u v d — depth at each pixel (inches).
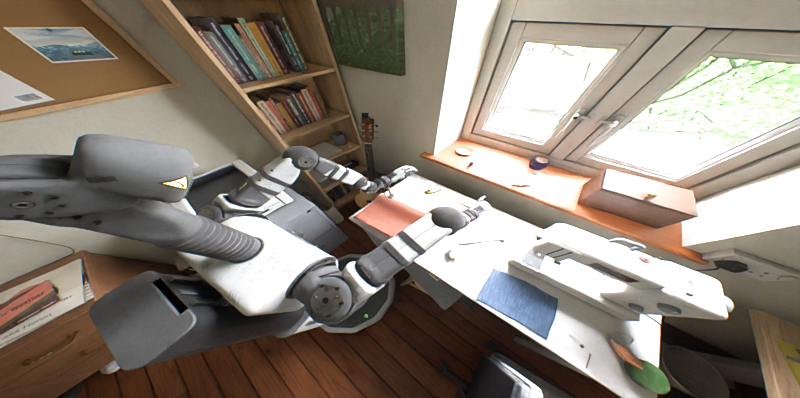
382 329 46.51
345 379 40.52
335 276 14.72
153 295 12.46
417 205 39.63
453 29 23.75
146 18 26.95
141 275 13.38
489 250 32.46
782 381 21.43
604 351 23.15
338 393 39.10
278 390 39.52
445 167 45.59
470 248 32.76
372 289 14.03
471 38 27.47
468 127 46.11
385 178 30.73
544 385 28.45
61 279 32.06
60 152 28.61
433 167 48.38
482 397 22.45
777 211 21.64
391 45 28.67
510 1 26.55
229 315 13.92
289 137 41.22
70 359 32.04
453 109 37.24
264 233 16.85
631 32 23.19
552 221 38.97
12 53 22.17
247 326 15.47
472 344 44.31
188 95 34.28
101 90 27.64
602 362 22.46
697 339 40.61
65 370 32.54
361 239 63.83
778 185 23.36
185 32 24.28
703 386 34.29
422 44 27.22
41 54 23.30
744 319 31.06
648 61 23.74
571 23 25.42
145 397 39.05
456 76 30.79
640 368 20.57
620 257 20.86
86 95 27.05
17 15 21.21
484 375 25.15
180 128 36.13
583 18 24.09
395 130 45.79
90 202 7.06
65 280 31.94
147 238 9.62
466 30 25.61
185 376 41.15
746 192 25.86
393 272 14.54
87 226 7.93
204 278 14.25
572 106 32.45
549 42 28.13
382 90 38.36
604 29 24.16
